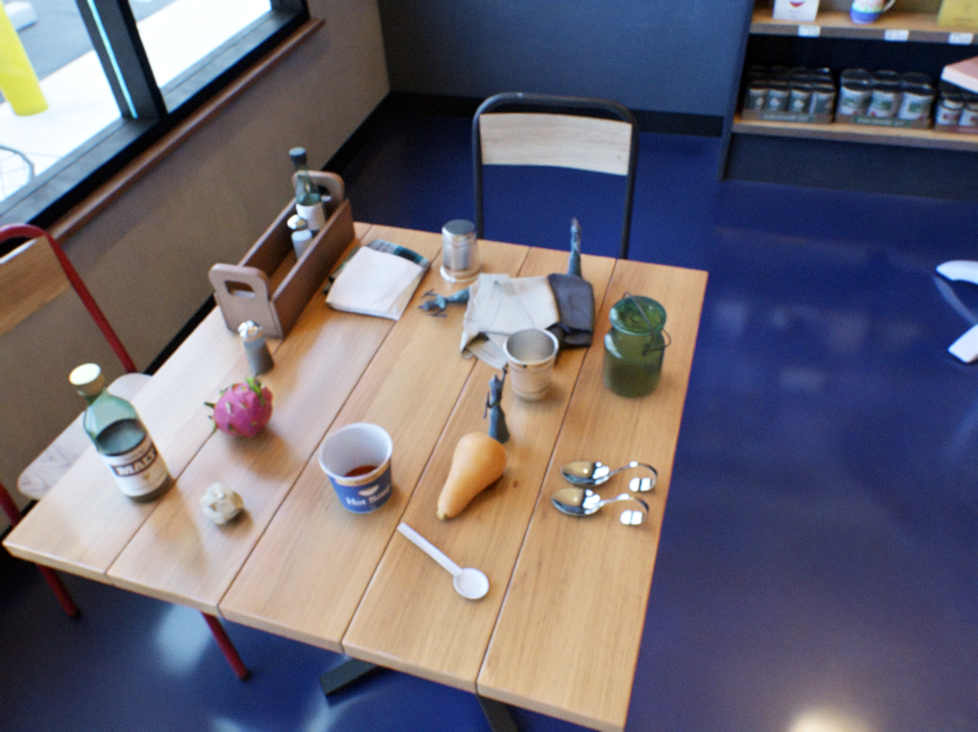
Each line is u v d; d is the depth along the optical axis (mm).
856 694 1507
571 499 971
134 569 926
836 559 1729
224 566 923
